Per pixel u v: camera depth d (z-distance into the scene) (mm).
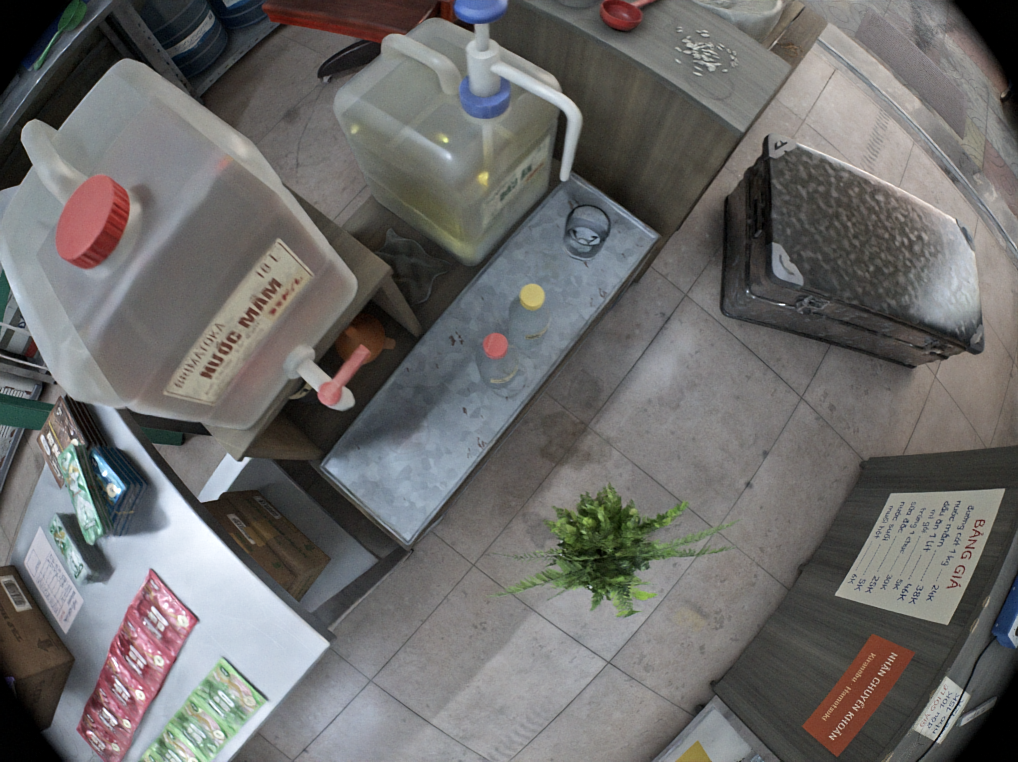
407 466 912
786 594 1281
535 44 805
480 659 1258
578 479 1329
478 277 957
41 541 552
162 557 559
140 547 559
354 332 881
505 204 831
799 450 1340
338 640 1260
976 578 610
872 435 1346
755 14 727
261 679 539
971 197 1493
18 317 1070
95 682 521
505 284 960
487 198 745
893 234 1073
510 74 536
